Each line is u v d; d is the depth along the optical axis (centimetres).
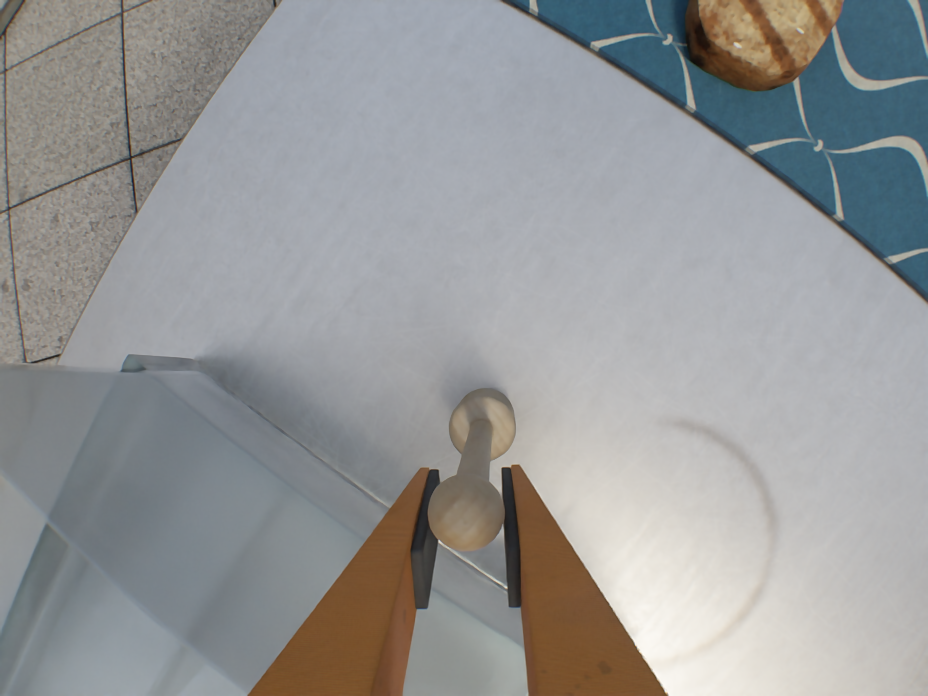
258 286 19.9
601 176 18.7
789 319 18.2
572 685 5.1
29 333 115.6
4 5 110.6
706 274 18.5
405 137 19.3
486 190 19.1
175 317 20.2
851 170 17.6
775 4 16.0
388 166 19.4
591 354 18.8
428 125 19.2
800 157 17.8
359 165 19.5
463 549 8.3
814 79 17.6
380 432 19.5
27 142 115.5
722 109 18.0
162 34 111.8
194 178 20.1
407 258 19.4
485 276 19.1
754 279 18.3
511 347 19.1
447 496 8.3
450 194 19.2
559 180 18.9
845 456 18.0
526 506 9.3
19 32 115.9
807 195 18.0
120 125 112.9
